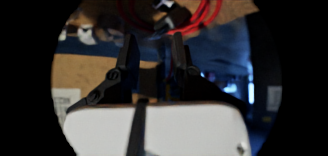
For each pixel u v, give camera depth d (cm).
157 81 61.3
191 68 7.9
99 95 7.1
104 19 31.2
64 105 38.3
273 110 98.9
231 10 30.2
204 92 7.3
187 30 45.4
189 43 285.7
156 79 61.9
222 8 29.8
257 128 113.0
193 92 6.7
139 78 60.0
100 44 267.9
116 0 24.6
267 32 102.3
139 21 35.3
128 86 8.6
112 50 326.4
